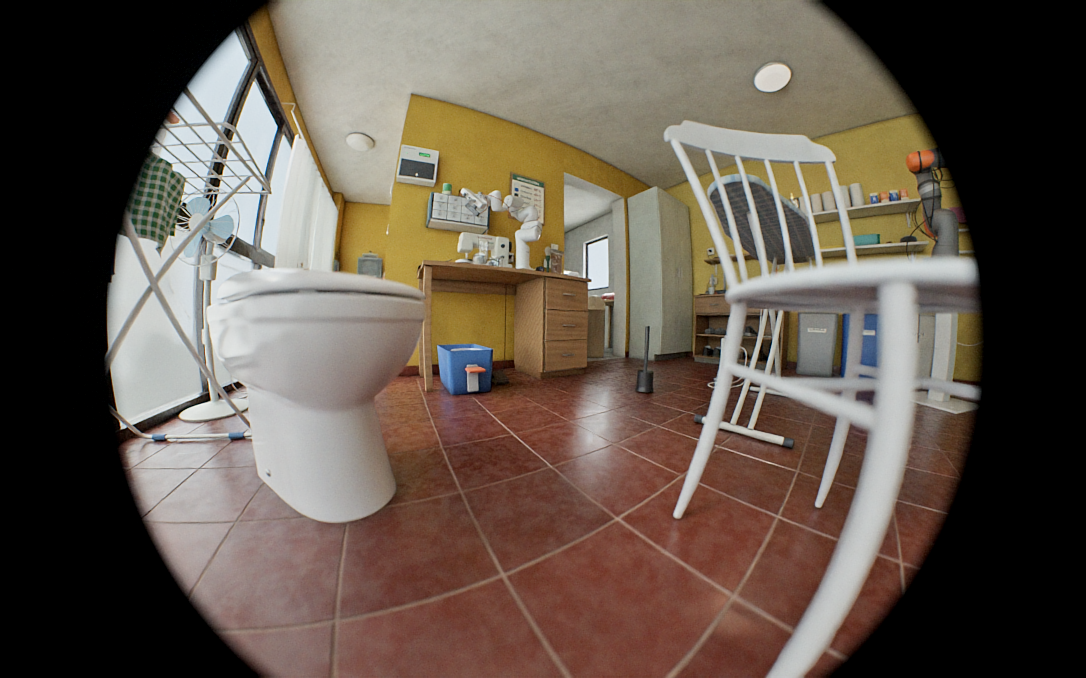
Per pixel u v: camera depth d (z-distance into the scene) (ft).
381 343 1.207
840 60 2.308
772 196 2.029
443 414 3.449
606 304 13.049
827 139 4.653
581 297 6.338
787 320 6.511
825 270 0.459
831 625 0.251
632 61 4.282
